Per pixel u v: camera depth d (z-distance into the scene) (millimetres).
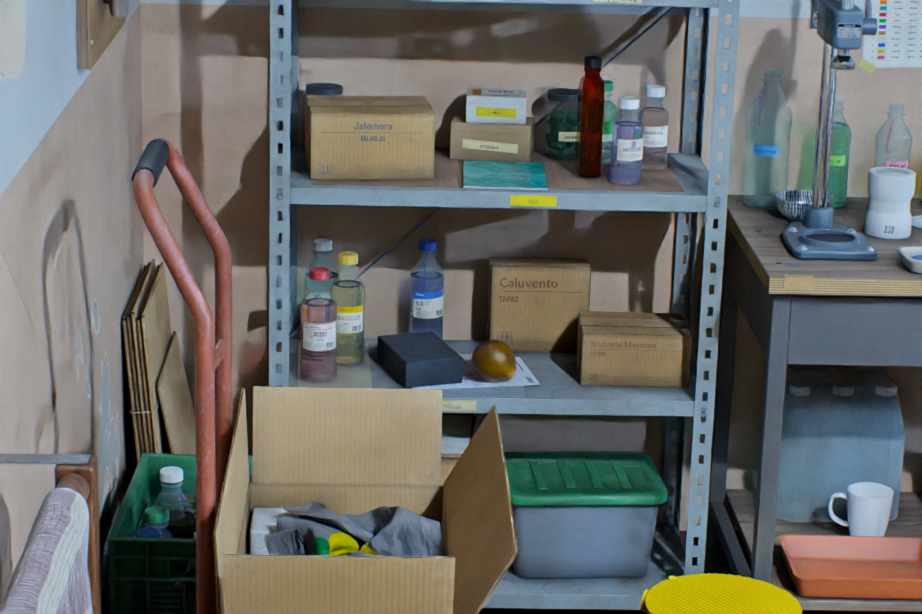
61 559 2303
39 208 2910
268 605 2729
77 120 3263
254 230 4223
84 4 3220
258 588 2714
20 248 2761
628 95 4173
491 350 3973
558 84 4162
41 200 2927
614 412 3958
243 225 4220
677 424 4345
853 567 4003
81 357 3354
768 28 4145
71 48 3186
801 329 3717
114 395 3790
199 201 3049
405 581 2714
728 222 4082
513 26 4128
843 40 3699
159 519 3619
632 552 4113
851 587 3858
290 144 4160
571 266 4177
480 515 3014
